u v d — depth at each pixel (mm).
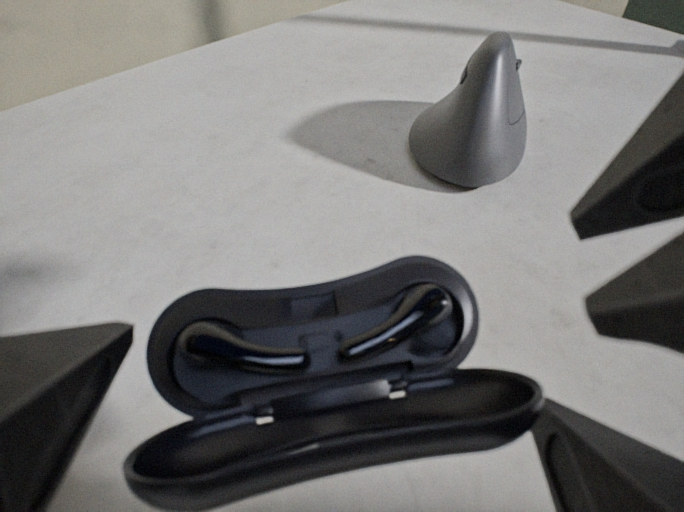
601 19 553
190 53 418
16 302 215
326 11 515
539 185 303
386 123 348
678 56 483
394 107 366
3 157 294
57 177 282
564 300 234
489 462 175
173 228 256
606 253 260
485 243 260
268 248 249
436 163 291
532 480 171
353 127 341
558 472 98
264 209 271
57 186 276
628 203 90
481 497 166
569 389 198
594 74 435
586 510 88
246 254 245
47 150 302
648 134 90
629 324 68
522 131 303
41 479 75
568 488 94
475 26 508
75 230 251
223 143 317
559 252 258
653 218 90
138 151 306
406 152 321
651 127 91
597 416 190
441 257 251
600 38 506
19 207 261
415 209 278
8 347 79
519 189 298
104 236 248
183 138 319
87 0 405
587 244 264
